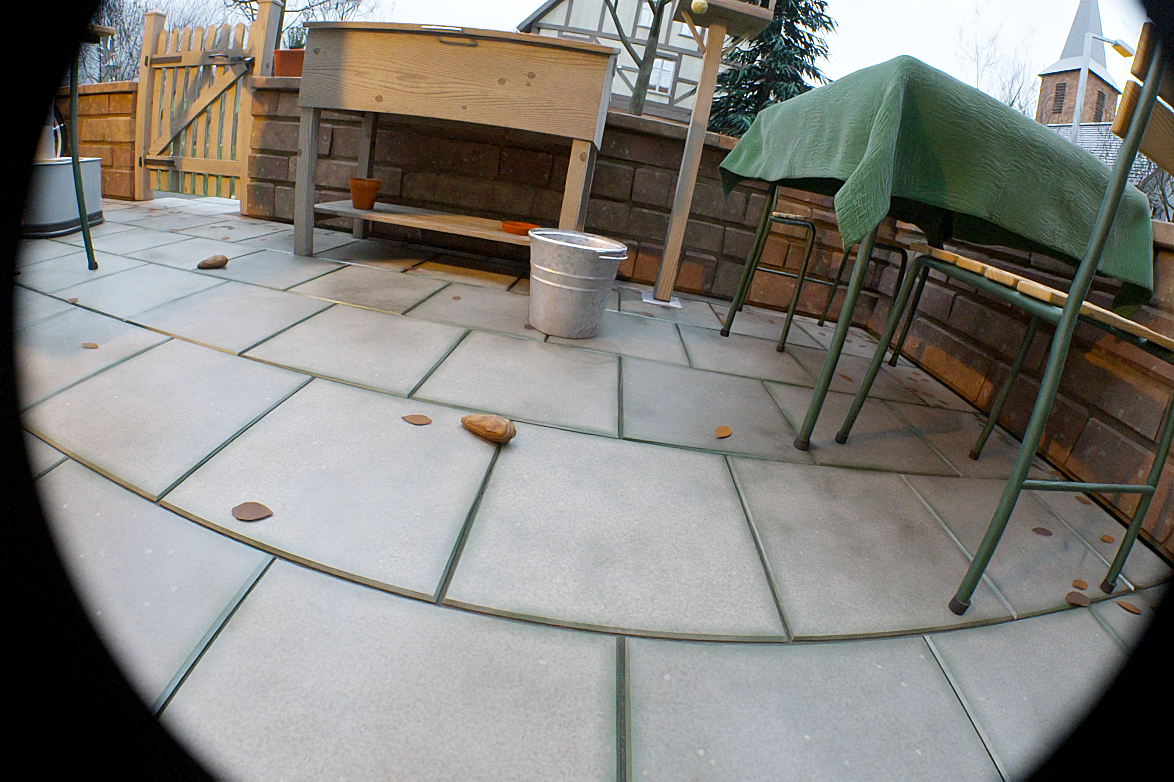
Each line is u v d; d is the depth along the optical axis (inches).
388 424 27.20
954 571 22.25
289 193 75.80
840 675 15.59
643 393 39.40
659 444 32.22
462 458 25.88
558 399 35.39
